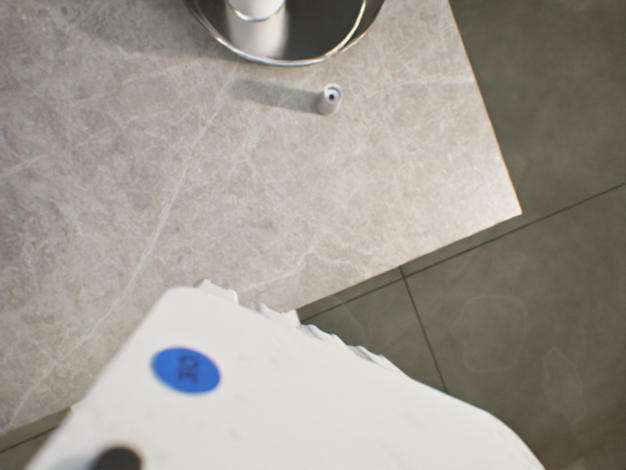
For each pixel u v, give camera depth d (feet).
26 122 1.526
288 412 0.166
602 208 4.771
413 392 0.246
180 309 0.199
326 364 0.222
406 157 1.799
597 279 4.757
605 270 4.777
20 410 1.521
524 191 4.588
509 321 4.551
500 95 4.536
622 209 4.820
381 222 1.778
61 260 1.546
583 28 4.727
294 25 1.696
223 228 1.655
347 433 0.174
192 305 0.208
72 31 1.556
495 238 4.529
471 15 4.473
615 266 4.801
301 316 4.125
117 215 1.582
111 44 1.580
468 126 1.854
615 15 4.804
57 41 1.546
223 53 1.656
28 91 1.528
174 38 1.622
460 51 1.847
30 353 1.527
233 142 1.663
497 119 4.529
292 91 1.707
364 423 0.187
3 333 1.511
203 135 1.641
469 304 4.463
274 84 1.694
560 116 4.673
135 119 1.595
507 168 4.550
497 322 4.524
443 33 1.832
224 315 0.216
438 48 1.828
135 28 1.596
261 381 0.177
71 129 1.554
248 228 1.673
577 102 4.713
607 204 4.783
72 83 1.555
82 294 1.559
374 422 0.192
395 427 0.198
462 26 4.453
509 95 4.556
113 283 1.579
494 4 4.523
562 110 4.677
